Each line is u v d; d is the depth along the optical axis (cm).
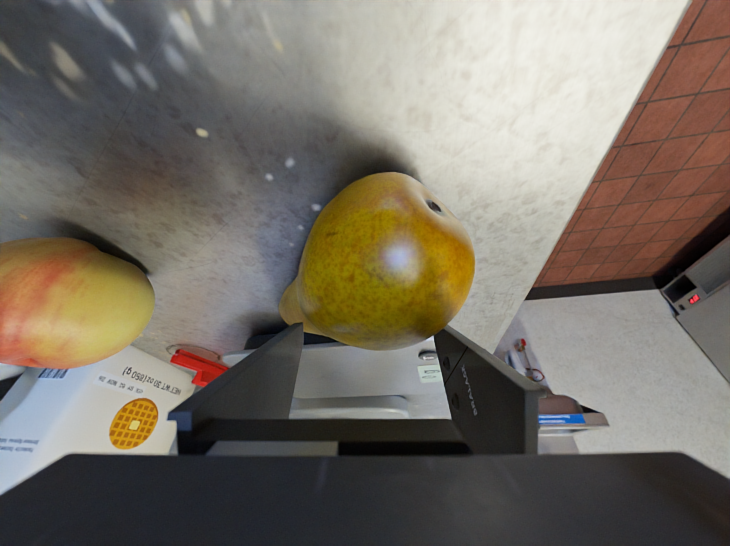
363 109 9.7
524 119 9.9
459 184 12.2
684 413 115.0
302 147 10.9
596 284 162.0
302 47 8.3
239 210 13.7
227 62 8.6
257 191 12.7
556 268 153.6
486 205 13.1
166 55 8.5
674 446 108.9
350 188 9.4
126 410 28.5
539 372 135.8
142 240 15.6
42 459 21.0
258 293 20.2
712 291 121.7
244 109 9.8
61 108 9.8
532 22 7.7
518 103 9.4
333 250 8.3
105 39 8.1
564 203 12.9
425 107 9.6
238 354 23.4
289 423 5.0
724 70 75.7
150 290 16.9
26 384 24.5
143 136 10.6
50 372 25.2
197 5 7.5
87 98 9.5
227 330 25.8
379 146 10.8
